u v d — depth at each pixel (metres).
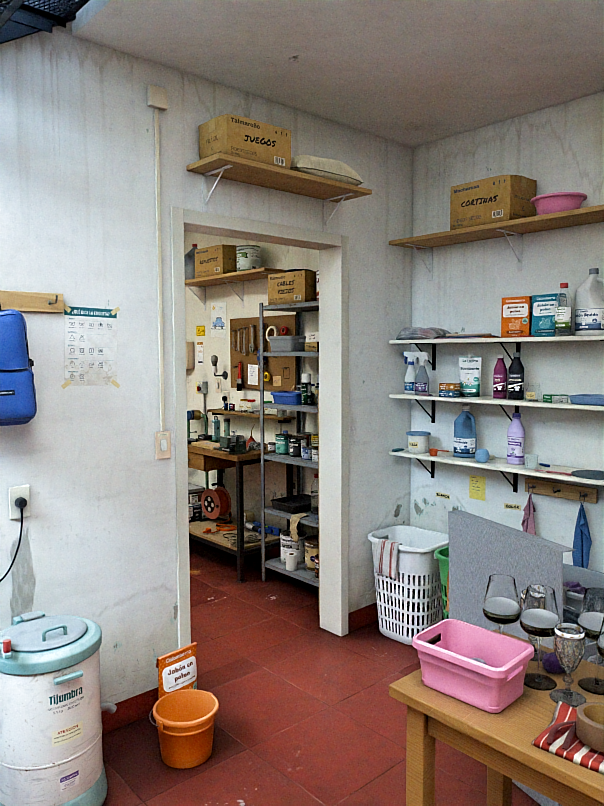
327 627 3.595
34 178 2.330
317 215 3.253
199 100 2.766
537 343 3.223
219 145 2.639
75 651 2.063
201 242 5.370
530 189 3.124
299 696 2.909
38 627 2.177
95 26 2.325
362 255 3.486
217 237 5.197
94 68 2.455
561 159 3.084
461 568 2.539
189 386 5.623
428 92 2.929
